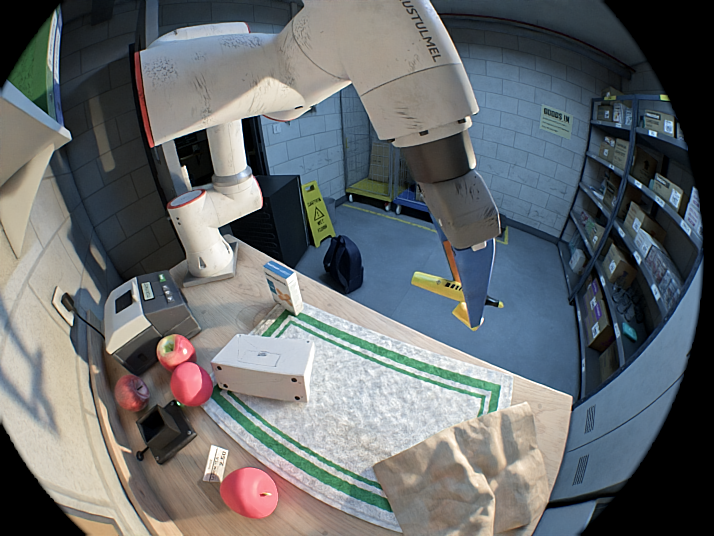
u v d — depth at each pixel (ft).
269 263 1.483
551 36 2.237
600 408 1.221
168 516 0.383
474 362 1.128
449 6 3.549
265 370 1.020
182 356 1.083
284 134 6.352
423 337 1.338
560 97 3.778
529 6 1.670
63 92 1.218
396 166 7.734
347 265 5.294
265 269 1.456
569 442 1.484
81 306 1.265
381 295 5.579
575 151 4.381
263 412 1.005
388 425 0.917
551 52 2.942
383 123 0.415
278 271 1.411
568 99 3.570
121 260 3.710
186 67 0.290
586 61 2.020
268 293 1.767
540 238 6.957
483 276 0.514
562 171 5.158
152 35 1.013
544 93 4.171
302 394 1.021
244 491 0.510
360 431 0.908
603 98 2.024
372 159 10.206
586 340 2.814
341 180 9.473
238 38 0.340
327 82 0.474
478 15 3.283
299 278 1.888
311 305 1.643
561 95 3.702
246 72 0.382
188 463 0.706
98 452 0.398
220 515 0.496
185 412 0.960
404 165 9.346
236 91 0.403
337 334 1.410
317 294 1.728
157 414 0.816
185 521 0.401
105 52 1.538
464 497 0.470
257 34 0.374
